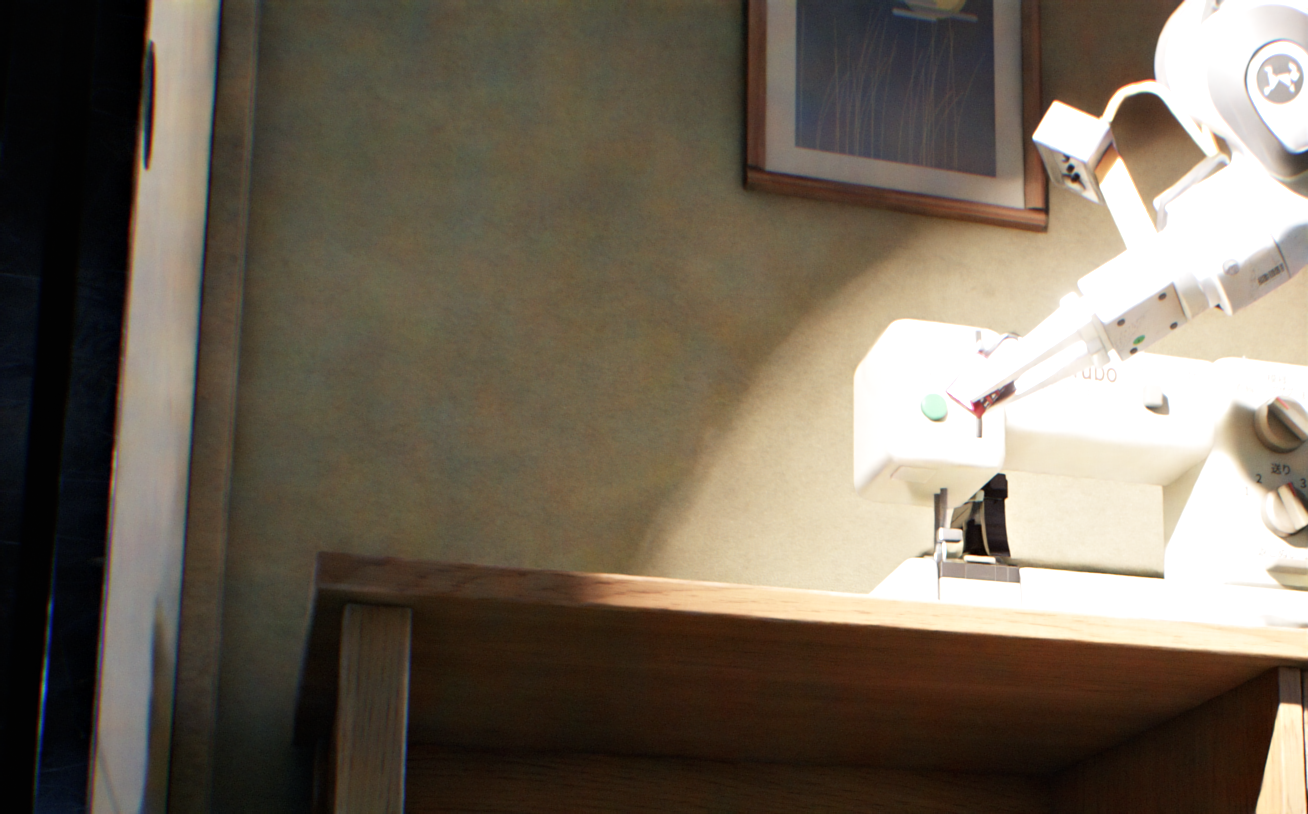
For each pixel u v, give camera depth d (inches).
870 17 82.57
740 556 76.71
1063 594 64.72
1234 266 55.85
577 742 69.39
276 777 69.63
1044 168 84.32
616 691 62.15
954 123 82.94
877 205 81.09
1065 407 67.70
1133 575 82.12
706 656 58.11
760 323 78.77
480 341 74.92
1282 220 56.07
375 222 74.44
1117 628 57.86
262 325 72.37
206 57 61.84
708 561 76.25
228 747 69.30
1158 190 85.97
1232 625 59.14
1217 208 56.15
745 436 77.68
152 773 54.45
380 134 75.13
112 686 37.03
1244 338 86.01
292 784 69.77
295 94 74.34
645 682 61.07
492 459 74.23
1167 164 86.37
